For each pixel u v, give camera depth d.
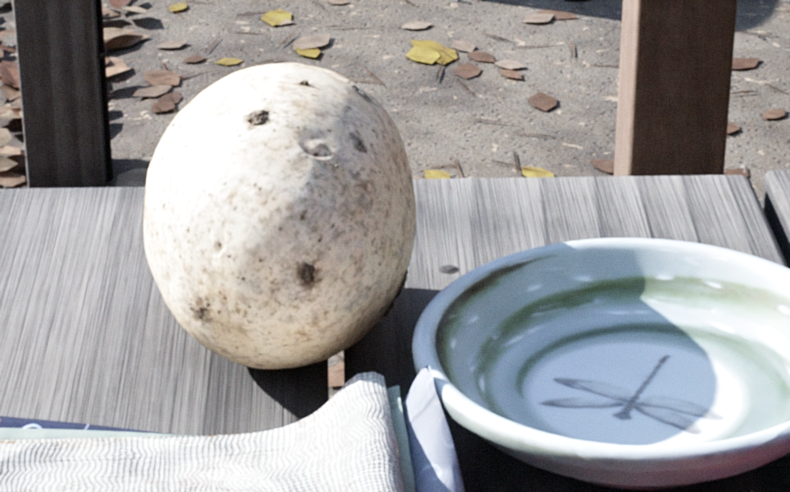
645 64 1.873
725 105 1.894
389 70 2.803
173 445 0.441
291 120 0.451
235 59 2.834
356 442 0.417
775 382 0.453
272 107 0.454
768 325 0.469
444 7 3.021
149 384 0.477
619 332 0.477
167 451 0.438
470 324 0.467
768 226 0.551
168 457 0.436
